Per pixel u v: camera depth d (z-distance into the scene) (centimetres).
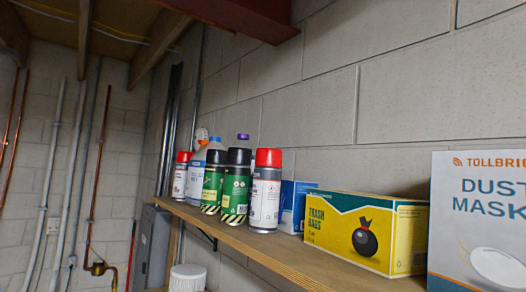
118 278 254.6
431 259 34.9
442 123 49.6
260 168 63.2
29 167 223.2
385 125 59.1
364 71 65.5
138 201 258.3
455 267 32.4
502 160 29.9
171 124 177.1
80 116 237.9
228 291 103.6
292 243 54.6
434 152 36.4
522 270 28.3
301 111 82.4
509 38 43.8
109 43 227.6
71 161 232.9
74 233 236.0
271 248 49.4
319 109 76.2
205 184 81.5
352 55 69.0
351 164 65.0
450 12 51.0
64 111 237.3
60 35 219.3
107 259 250.5
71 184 233.6
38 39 229.7
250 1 85.5
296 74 86.7
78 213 237.8
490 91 44.3
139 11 175.4
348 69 69.6
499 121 42.9
